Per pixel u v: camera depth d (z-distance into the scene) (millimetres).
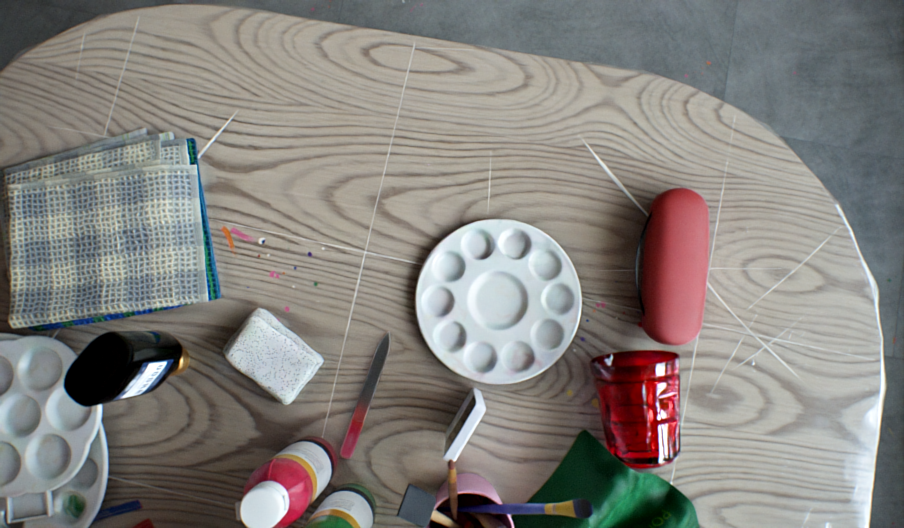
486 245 634
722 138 648
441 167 646
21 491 584
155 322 629
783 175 644
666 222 598
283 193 643
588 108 652
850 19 1450
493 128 650
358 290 632
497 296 629
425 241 637
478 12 1453
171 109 653
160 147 637
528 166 646
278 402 620
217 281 631
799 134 1420
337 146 648
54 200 617
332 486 612
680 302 589
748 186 643
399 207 641
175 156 635
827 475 611
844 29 1447
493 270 626
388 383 622
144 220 614
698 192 642
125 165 625
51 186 619
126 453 615
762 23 1449
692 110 652
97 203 617
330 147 648
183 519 608
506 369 615
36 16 1455
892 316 1374
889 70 1436
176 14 665
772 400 619
